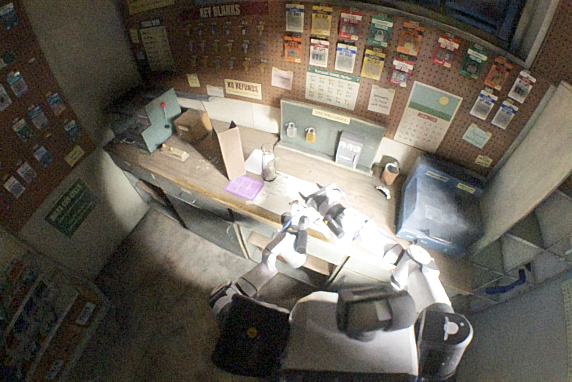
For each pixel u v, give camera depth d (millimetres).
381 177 1156
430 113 862
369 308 288
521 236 678
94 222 1513
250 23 894
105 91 1256
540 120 551
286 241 699
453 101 764
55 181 1082
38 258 1016
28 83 693
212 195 1098
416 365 302
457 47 587
